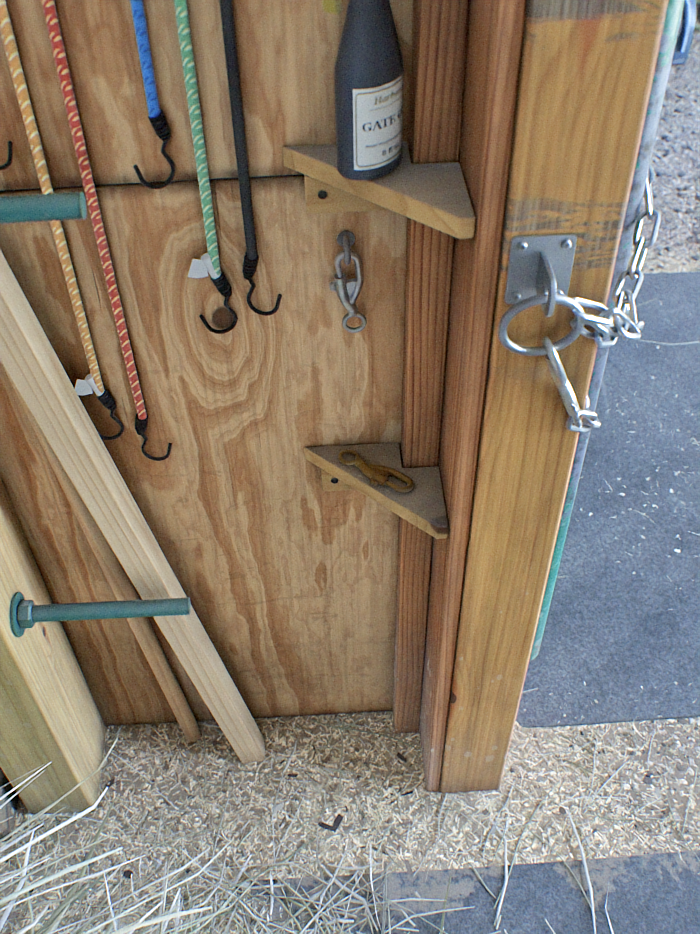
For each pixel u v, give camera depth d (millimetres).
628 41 607
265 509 1130
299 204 841
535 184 680
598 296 755
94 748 1395
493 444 870
